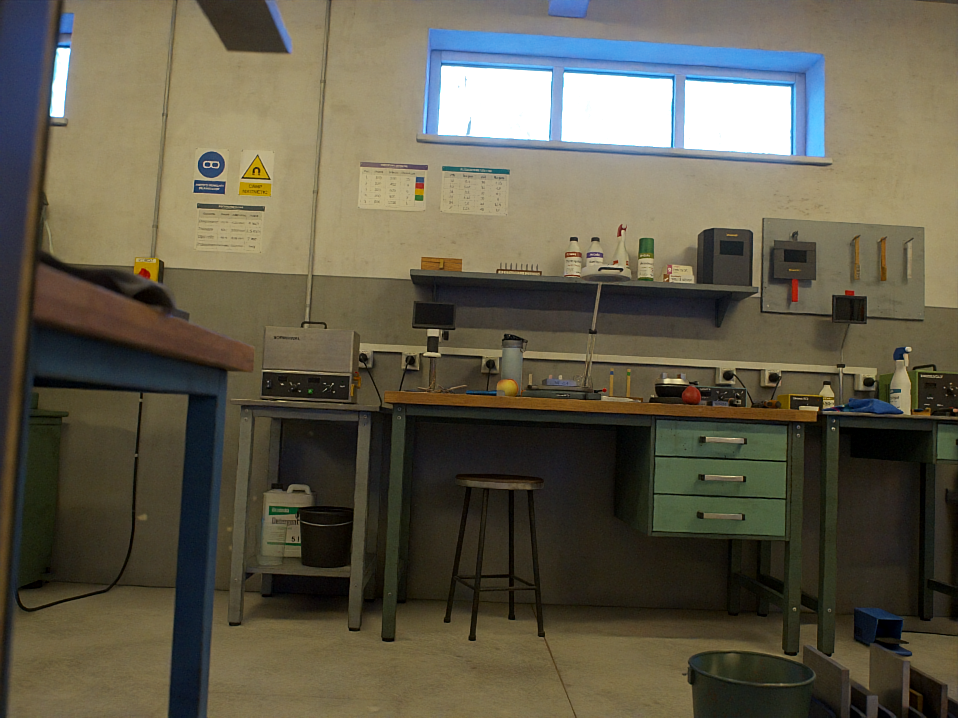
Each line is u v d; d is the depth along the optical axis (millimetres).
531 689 2361
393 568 2822
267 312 3581
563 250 3638
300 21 3683
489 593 3518
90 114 3625
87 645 2566
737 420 2893
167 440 3528
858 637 3072
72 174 3603
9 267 558
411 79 3677
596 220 3652
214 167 3620
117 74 3642
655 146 3656
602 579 3535
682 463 2876
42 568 3338
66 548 3482
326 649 2675
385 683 2354
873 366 3638
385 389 3570
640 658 2737
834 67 3737
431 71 3888
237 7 909
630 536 3552
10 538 580
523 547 3536
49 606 3030
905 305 3646
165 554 3492
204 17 3673
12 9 543
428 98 3879
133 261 3582
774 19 3747
